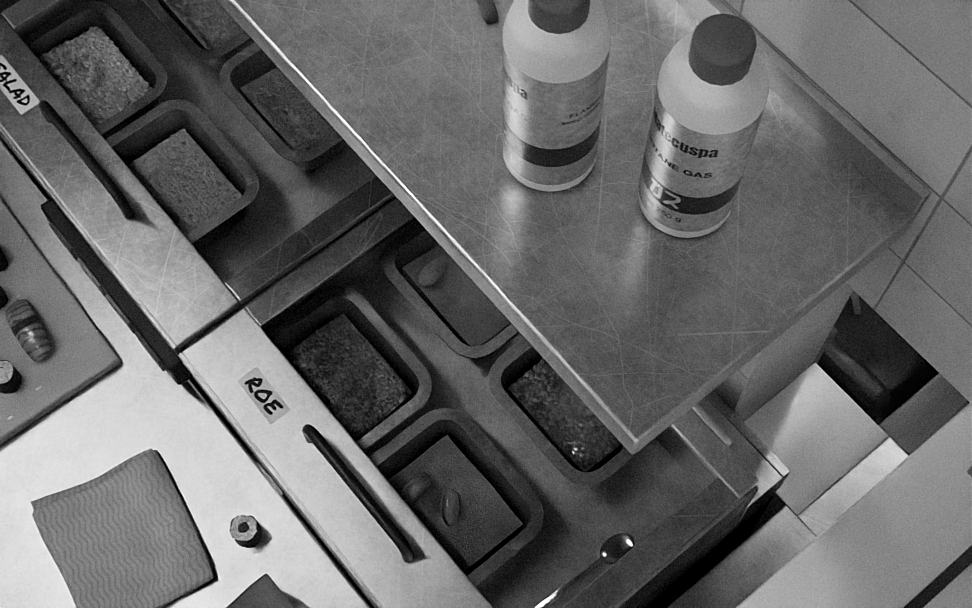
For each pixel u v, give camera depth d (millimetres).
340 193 1644
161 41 1735
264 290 1494
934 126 906
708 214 939
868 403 1667
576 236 974
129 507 1527
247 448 1599
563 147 929
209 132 1605
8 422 1561
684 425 1412
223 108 1694
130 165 1624
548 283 959
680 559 1401
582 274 962
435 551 1361
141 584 1492
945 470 1360
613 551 1463
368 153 1007
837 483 1576
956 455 1366
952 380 1091
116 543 1513
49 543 1513
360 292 1591
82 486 1539
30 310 1592
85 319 1613
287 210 1636
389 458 1445
